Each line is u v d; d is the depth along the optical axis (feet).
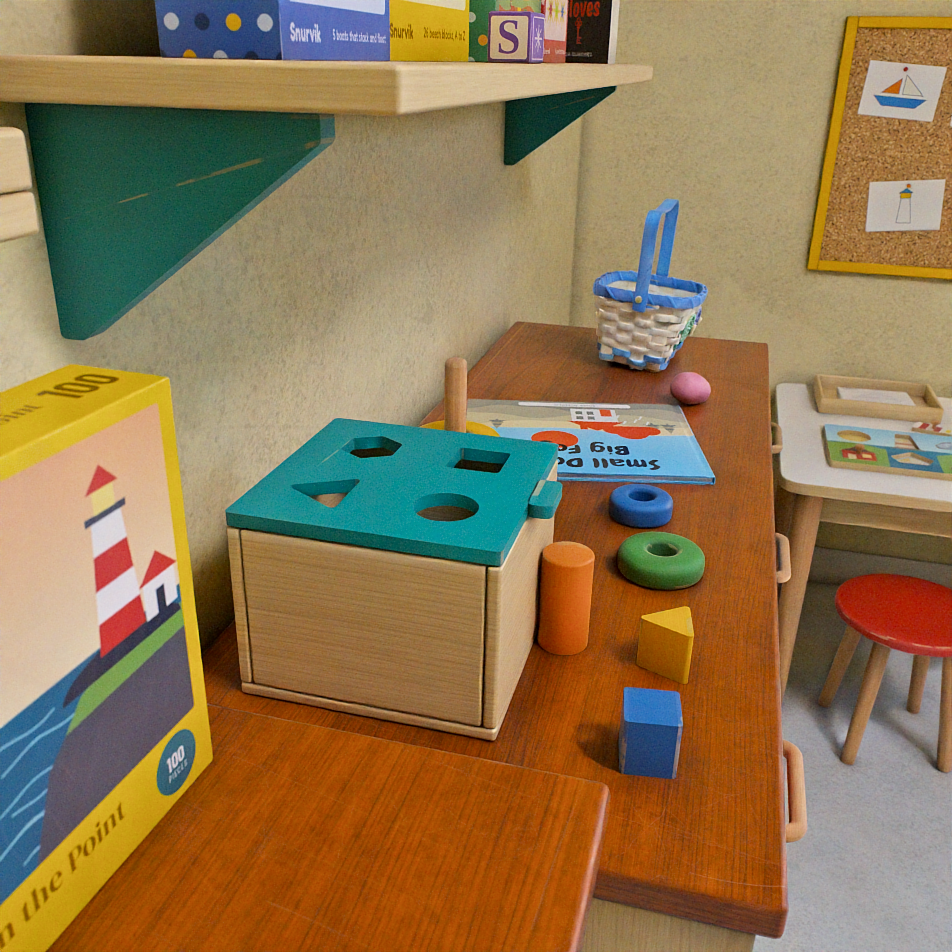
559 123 4.853
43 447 1.083
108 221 1.704
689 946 1.819
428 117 3.746
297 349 2.853
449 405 2.957
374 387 3.537
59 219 1.729
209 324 2.348
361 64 1.412
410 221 3.694
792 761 2.491
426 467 2.304
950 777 5.893
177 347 2.223
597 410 4.036
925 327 7.099
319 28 1.734
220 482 2.501
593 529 3.083
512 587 2.072
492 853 1.386
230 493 2.561
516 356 4.865
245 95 1.471
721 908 1.745
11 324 1.696
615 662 2.402
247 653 2.201
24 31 1.639
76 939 1.238
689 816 1.916
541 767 2.040
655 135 7.078
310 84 1.438
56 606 1.142
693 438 3.762
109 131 1.636
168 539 1.344
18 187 1.248
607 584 2.760
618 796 1.964
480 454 2.421
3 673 1.075
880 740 6.203
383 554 1.992
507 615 2.056
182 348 2.244
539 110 4.854
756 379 4.591
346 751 1.583
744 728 2.174
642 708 2.011
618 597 2.694
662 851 1.829
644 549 2.796
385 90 1.412
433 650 2.054
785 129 6.833
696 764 2.059
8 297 1.681
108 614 1.240
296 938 1.246
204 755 1.527
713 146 7.002
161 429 1.291
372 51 2.010
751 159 6.969
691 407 4.197
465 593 1.975
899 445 6.224
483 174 4.643
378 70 1.404
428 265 3.982
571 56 4.601
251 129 1.568
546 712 2.212
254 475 2.684
